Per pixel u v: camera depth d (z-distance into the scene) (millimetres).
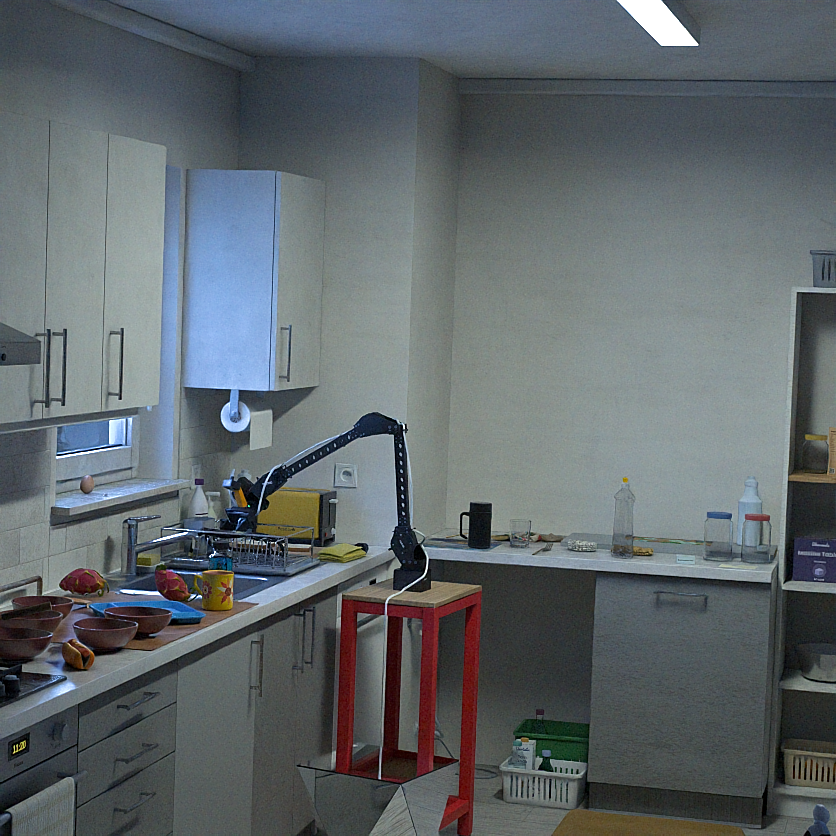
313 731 6138
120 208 5143
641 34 5989
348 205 6868
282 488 6924
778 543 7204
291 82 6896
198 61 6538
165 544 5924
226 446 6971
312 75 6876
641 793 6832
